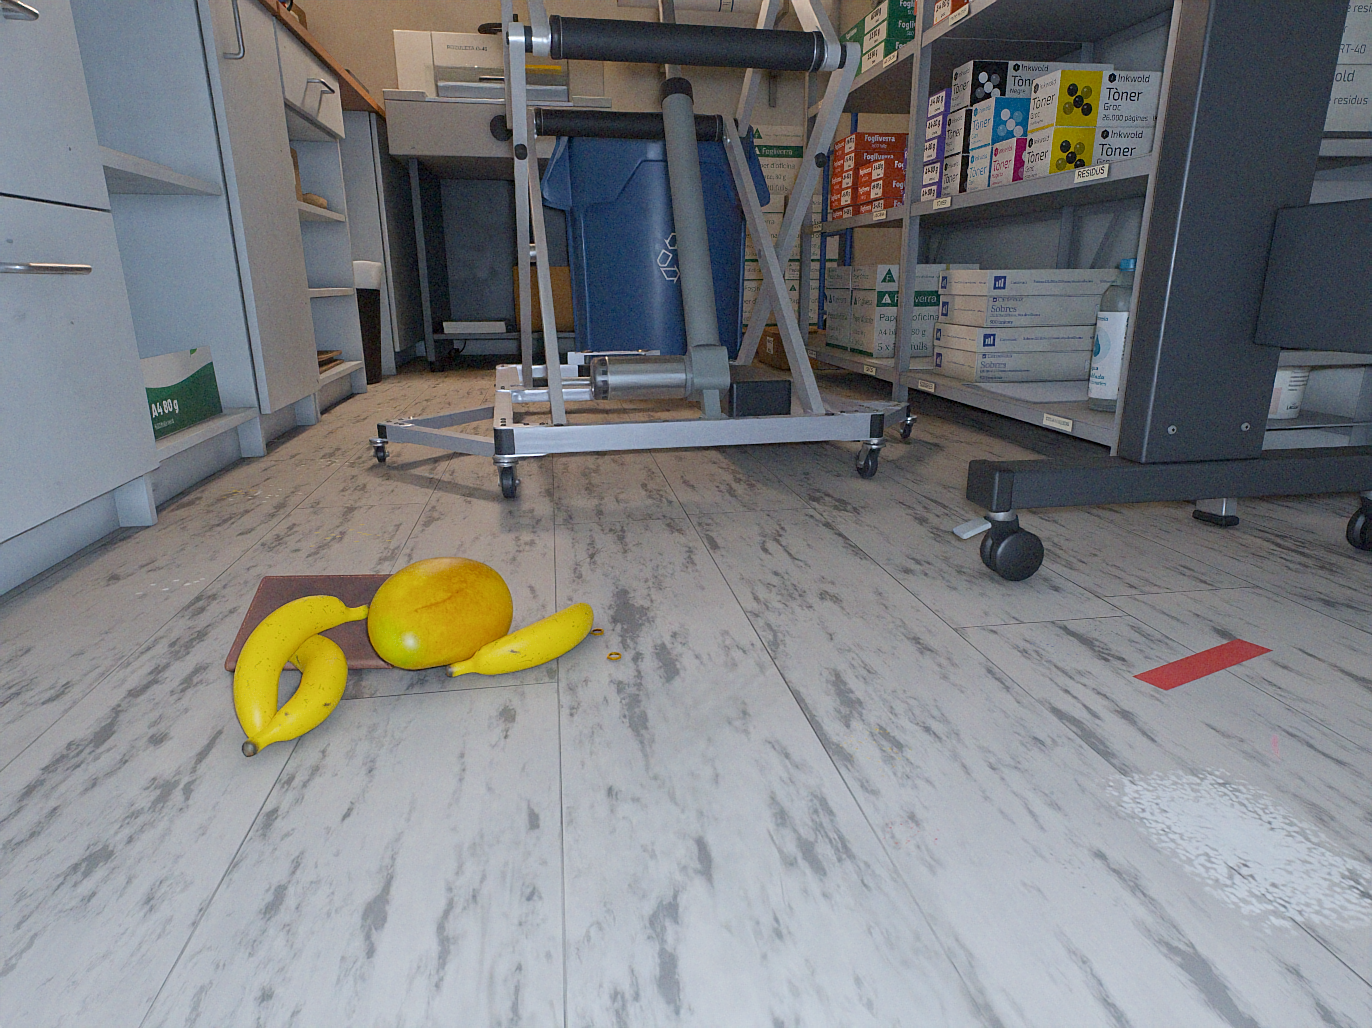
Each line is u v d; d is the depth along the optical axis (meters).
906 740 0.630
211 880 0.489
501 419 1.332
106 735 0.645
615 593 0.927
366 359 2.750
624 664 0.756
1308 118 0.865
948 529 1.158
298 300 1.861
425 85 3.133
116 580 0.975
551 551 1.071
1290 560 1.028
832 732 0.642
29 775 0.595
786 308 1.550
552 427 1.284
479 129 2.896
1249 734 0.640
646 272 2.520
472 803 0.557
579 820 0.539
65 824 0.541
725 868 0.495
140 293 1.541
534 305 3.202
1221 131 0.853
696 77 3.739
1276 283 0.889
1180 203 0.868
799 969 0.423
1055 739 0.632
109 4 1.422
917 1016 0.397
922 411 2.183
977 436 1.835
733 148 1.797
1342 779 0.584
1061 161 1.605
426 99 2.845
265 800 0.563
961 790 0.569
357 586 0.798
